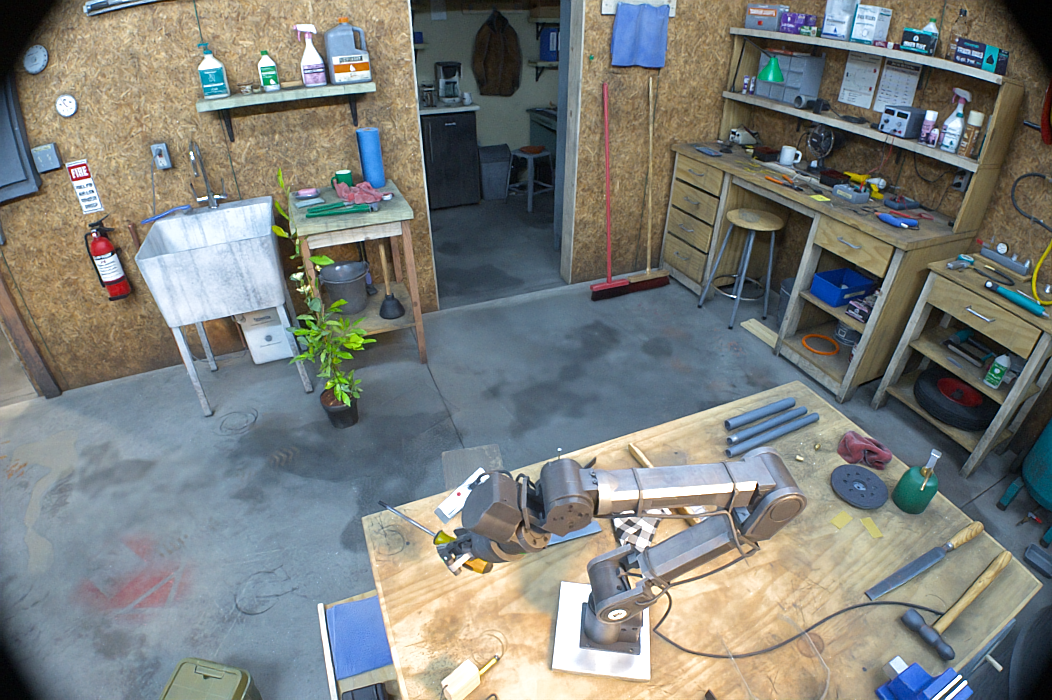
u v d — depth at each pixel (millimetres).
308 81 2267
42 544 1819
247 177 2469
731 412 1313
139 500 2038
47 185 2092
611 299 3457
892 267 2147
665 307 3373
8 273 2192
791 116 3075
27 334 2347
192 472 2178
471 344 3008
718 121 3365
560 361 2873
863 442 1197
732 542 694
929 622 840
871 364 2465
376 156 2530
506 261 3936
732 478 634
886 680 764
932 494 1001
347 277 2822
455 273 3763
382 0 2279
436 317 3255
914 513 1035
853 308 2443
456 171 4664
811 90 2823
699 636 846
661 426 1270
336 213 2288
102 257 2260
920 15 2172
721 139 3123
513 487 634
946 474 2174
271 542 1905
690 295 3510
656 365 2847
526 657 820
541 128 5244
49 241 2217
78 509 1978
